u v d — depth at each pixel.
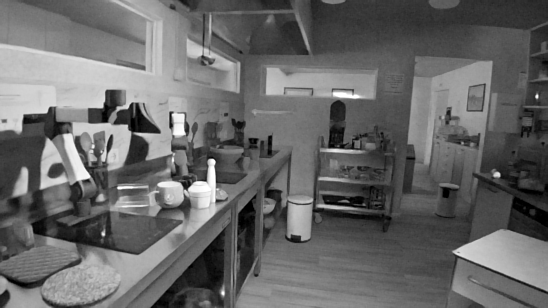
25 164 1.105
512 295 0.809
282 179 4.163
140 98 1.840
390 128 3.803
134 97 1.780
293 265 2.598
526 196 1.819
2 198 1.010
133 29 4.556
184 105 2.414
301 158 4.070
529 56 2.380
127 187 1.372
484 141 3.608
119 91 0.998
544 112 3.409
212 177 1.426
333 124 3.564
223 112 3.311
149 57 2.045
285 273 2.462
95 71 1.457
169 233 1.071
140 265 0.839
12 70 1.018
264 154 3.105
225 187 1.742
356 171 3.961
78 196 1.095
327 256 2.790
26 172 1.111
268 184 4.211
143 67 5.981
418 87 8.493
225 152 2.420
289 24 3.694
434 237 3.309
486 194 2.478
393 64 3.683
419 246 3.065
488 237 1.091
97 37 4.532
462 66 6.241
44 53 1.150
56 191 1.242
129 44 5.334
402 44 3.627
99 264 0.823
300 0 2.159
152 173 1.992
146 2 1.807
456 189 3.914
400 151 3.821
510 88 3.455
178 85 2.313
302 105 3.964
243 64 3.949
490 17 3.096
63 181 1.304
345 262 2.688
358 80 8.773
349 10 3.384
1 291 0.612
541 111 3.403
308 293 2.195
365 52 3.723
